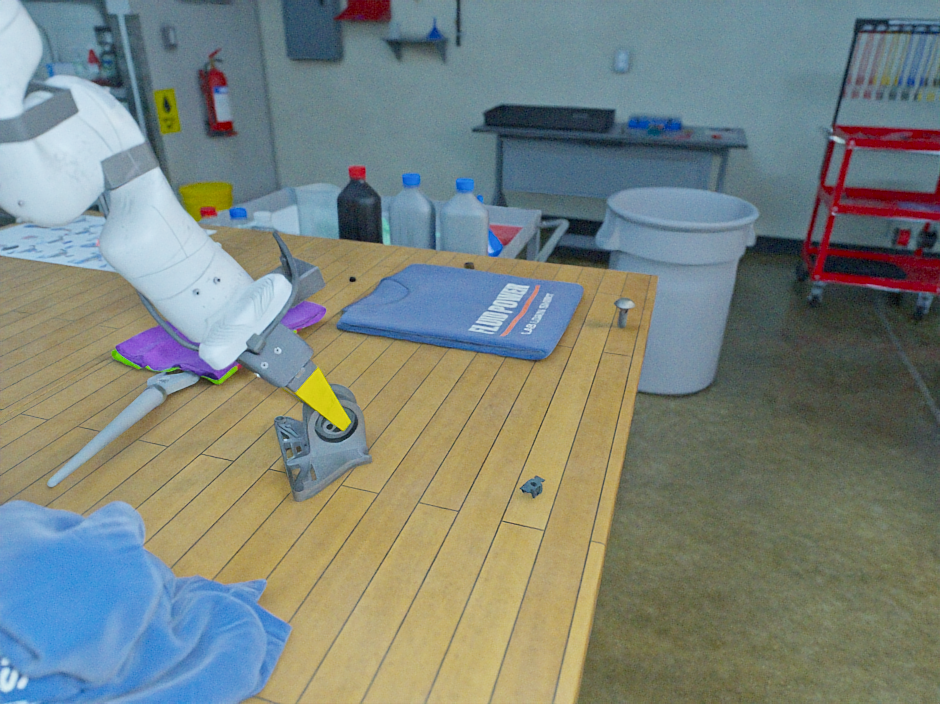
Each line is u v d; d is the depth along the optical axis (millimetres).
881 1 3570
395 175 4856
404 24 4379
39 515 427
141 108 3872
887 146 3059
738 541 1896
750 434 2389
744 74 3910
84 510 633
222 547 591
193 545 593
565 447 736
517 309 1054
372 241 1509
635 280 1210
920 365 2887
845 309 3441
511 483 678
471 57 4339
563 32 4109
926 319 3338
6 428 756
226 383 854
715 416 2495
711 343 2558
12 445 727
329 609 531
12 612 361
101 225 1481
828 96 3829
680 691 1470
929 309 3455
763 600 1704
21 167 413
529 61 4241
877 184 3943
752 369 2835
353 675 478
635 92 4130
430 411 800
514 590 551
